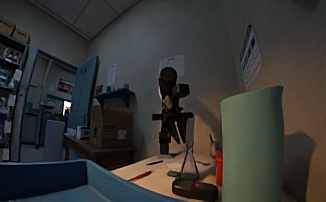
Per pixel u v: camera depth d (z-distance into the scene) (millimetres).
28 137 2141
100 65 1878
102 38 2127
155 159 592
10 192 83
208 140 771
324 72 75
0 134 744
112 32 1917
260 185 103
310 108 114
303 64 127
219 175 273
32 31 1278
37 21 1338
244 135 134
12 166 100
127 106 1248
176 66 1034
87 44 2527
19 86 1123
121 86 1407
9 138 872
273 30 219
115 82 1499
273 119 110
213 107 798
